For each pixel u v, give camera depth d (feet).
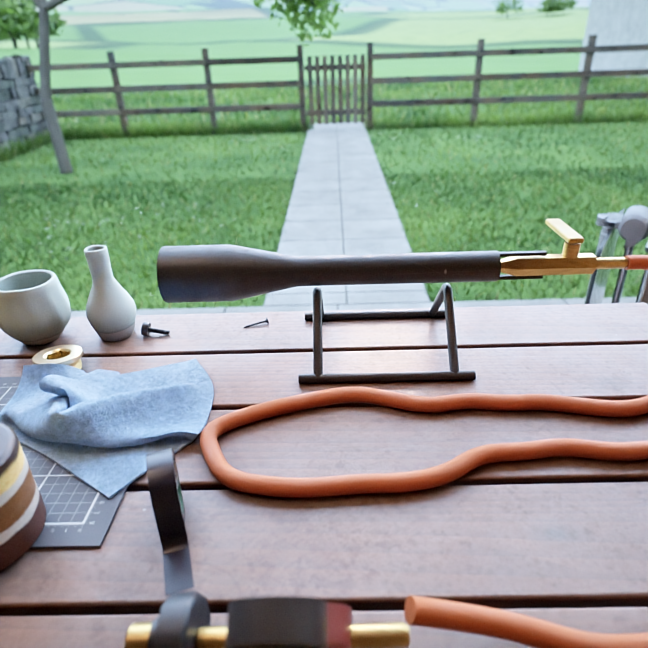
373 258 1.796
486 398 1.612
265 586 1.131
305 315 2.171
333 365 1.884
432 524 1.260
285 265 1.785
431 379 1.768
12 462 1.156
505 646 1.005
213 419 1.636
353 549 1.206
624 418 1.581
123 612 1.120
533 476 1.390
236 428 1.594
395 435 1.545
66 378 1.652
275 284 1.797
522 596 1.095
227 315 2.252
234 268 1.754
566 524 1.249
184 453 1.504
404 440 1.524
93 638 1.043
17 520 1.178
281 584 1.134
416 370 1.840
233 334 2.105
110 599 1.115
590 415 1.598
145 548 1.225
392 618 1.060
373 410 1.651
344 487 1.323
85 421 1.462
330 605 0.896
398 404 1.627
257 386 1.784
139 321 2.228
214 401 1.717
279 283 1.798
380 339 2.035
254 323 2.161
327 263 1.791
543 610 1.066
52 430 1.455
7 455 1.146
